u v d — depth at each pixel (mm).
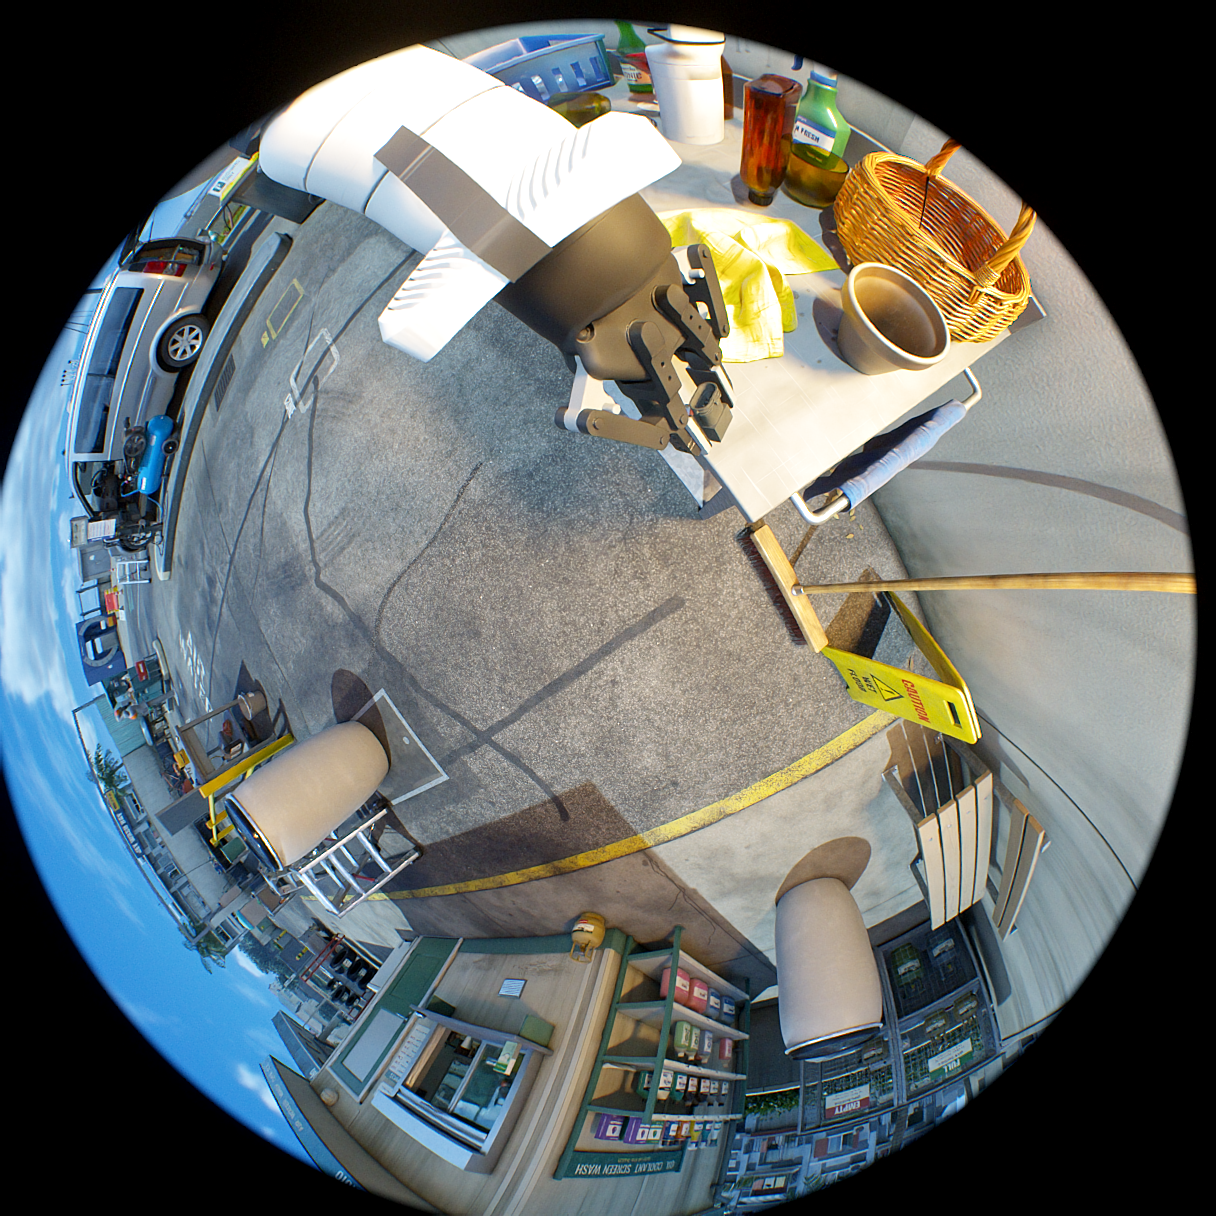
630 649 1320
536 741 1533
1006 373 200
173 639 3023
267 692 2153
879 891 1324
